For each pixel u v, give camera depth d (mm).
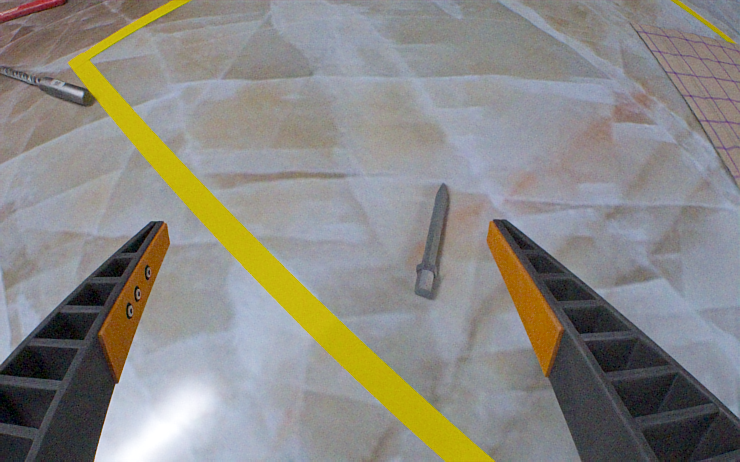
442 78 283
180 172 233
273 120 254
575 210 250
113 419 176
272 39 286
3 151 228
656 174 271
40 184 221
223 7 300
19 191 218
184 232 219
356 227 230
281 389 193
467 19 316
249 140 246
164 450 175
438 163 252
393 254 226
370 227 231
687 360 219
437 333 211
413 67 285
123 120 245
